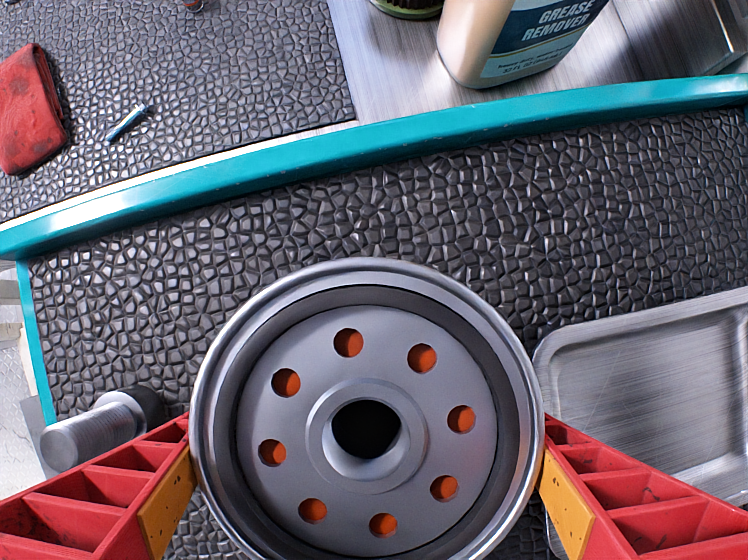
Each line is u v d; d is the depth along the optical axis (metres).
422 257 0.206
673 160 0.205
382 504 0.093
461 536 0.088
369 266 0.092
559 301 0.204
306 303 0.090
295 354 0.095
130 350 0.206
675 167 0.205
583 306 0.204
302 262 0.206
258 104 0.293
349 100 0.292
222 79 0.294
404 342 0.094
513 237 0.205
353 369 0.094
